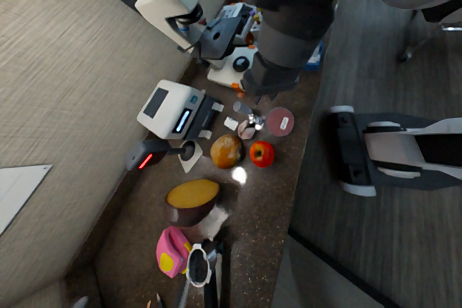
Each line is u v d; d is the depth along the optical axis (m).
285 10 0.117
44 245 0.341
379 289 0.686
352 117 0.889
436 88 0.924
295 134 0.340
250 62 0.443
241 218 0.310
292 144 0.333
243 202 0.322
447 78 0.924
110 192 0.439
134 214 0.432
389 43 1.171
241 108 0.344
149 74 0.473
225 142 0.351
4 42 0.254
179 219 0.255
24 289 0.327
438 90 0.916
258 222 0.294
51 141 0.321
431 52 1.023
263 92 0.216
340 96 1.147
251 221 0.300
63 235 0.366
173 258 0.291
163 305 0.296
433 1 0.180
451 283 0.619
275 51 0.150
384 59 1.133
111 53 0.381
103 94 0.382
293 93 0.390
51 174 0.330
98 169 0.403
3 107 0.264
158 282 0.322
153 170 0.479
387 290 0.676
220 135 0.429
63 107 0.326
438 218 0.705
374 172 0.756
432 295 0.625
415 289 0.648
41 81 0.295
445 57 0.976
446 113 0.855
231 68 0.468
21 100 0.279
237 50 0.497
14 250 0.305
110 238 0.430
